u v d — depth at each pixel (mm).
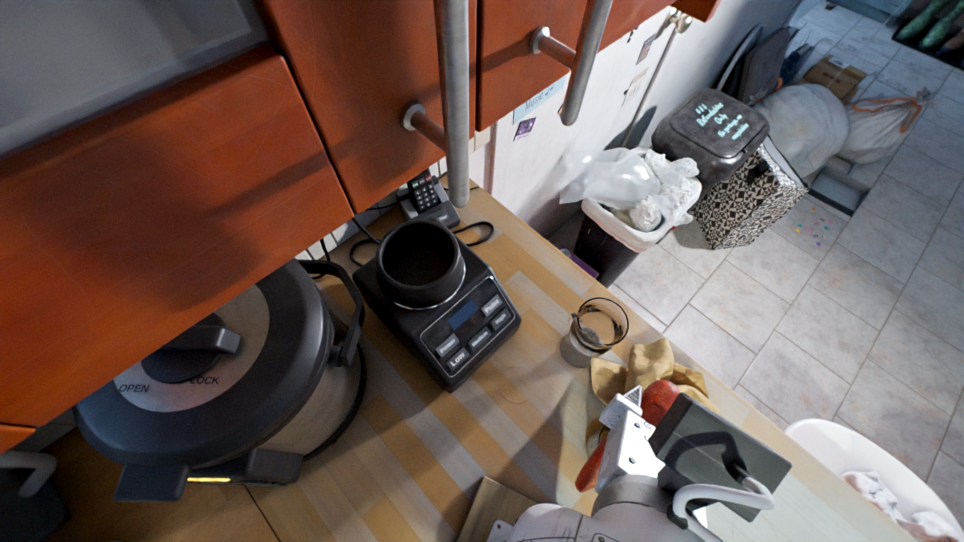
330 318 472
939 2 2631
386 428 601
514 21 211
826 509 566
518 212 1350
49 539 524
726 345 1651
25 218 116
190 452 358
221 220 163
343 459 579
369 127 187
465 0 128
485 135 868
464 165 193
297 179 177
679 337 1662
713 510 562
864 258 1880
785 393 1562
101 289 146
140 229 142
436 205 758
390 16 157
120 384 377
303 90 152
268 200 174
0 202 110
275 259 200
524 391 634
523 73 249
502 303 600
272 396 381
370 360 651
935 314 1749
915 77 2571
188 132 132
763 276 1817
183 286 171
